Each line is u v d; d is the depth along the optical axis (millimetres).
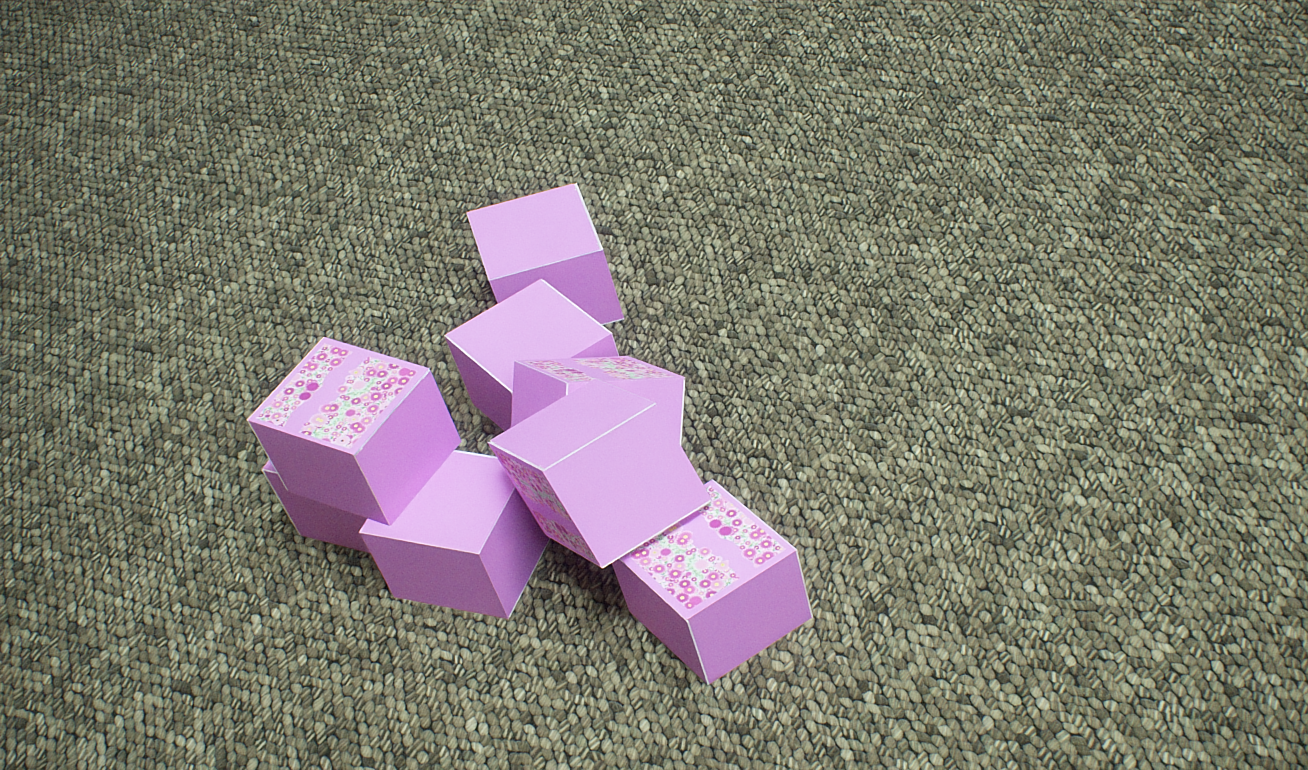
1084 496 1239
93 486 1386
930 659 1177
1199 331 1315
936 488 1262
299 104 1642
